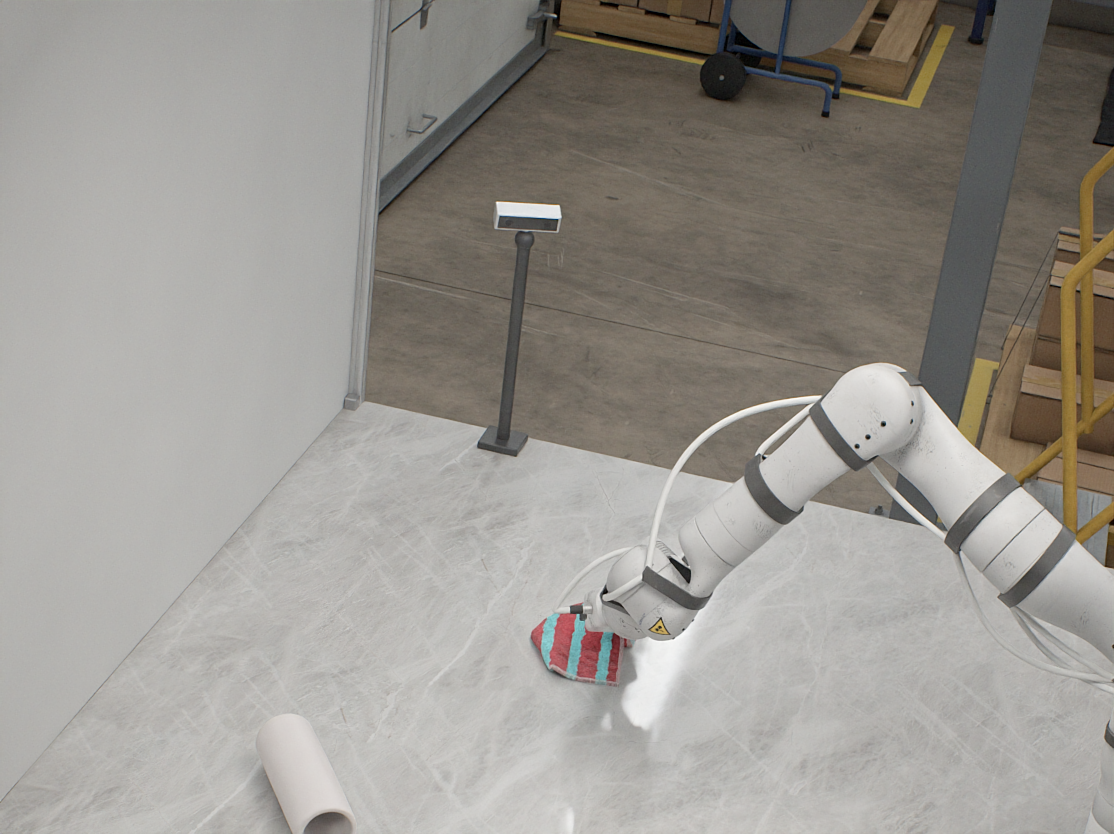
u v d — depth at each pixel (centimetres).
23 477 222.4
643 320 564.9
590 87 725.4
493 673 269.6
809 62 746.6
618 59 756.4
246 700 257.5
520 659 273.1
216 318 266.0
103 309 232.5
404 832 239.8
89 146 220.2
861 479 502.9
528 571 292.1
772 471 230.8
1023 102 426.0
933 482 231.2
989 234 439.5
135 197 234.1
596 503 311.2
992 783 263.5
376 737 254.5
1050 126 756.5
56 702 244.0
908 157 707.2
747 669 278.3
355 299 319.7
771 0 721.8
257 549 287.6
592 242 606.8
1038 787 264.1
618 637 276.6
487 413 506.4
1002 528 224.7
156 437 255.5
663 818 248.4
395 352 528.2
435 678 266.9
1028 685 284.1
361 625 275.0
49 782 239.1
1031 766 267.8
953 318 449.2
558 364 534.8
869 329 579.9
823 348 565.0
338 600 279.4
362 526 296.6
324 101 287.1
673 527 308.1
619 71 744.8
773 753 262.7
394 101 602.4
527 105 700.8
